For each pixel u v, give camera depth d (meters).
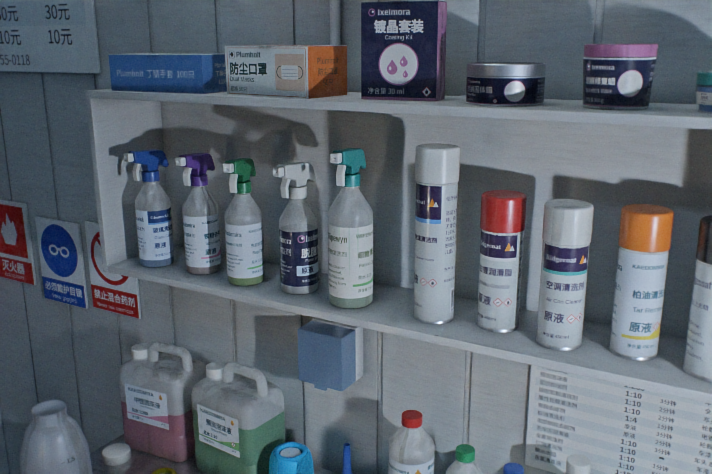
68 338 1.996
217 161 1.536
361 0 1.317
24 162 1.919
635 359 1.053
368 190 1.363
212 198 1.567
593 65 0.979
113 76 1.407
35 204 1.936
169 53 1.425
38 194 1.919
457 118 1.240
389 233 1.361
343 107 1.137
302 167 1.300
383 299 1.307
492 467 1.400
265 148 1.463
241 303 1.637
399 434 1.351
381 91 1.163
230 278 1.388
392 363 1.464
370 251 1.253
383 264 1.383
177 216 1.632
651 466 1.230
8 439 2.273
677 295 1.123
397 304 1.282
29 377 2.136
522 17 1.178
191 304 1.720
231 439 1.494
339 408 1.561
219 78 1.352
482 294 1.159
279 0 1.405
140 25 1.602
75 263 1.893
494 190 1.158
